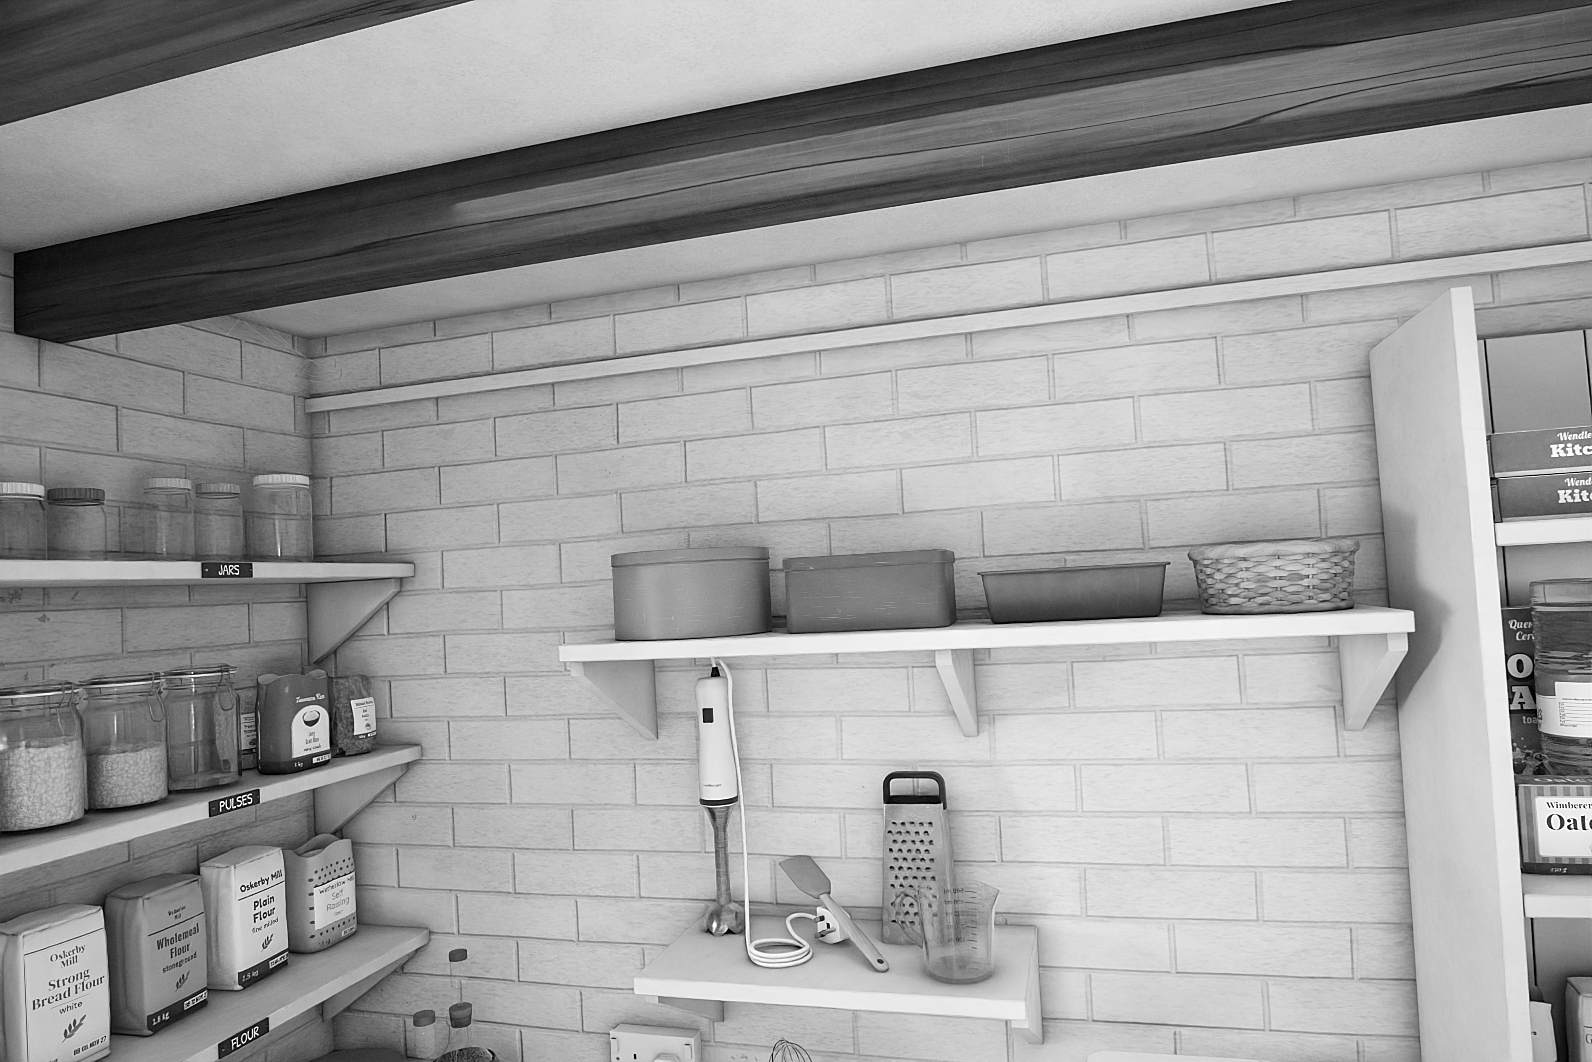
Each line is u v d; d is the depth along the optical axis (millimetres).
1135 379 1441
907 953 1373
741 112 1039
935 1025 1492
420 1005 1742
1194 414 1417
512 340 1730
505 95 994
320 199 1187
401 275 1189
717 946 1440
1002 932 1433
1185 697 1409
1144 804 1420
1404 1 867
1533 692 1189
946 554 1319
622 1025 1625
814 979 1300
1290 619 1129
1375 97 872
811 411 1576
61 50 674
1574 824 1047
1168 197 1368
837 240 1476
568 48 915
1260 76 899
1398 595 1283
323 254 1183
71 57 683
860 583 1331
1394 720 1334
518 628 1709
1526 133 1205
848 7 874
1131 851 1423
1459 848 1113
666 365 1630
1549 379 1271
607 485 1671
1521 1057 994
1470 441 1026
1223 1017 1381
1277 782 1372
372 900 1776
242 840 1632
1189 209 1419
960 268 1517
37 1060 1188
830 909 1421
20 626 1309
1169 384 1428
